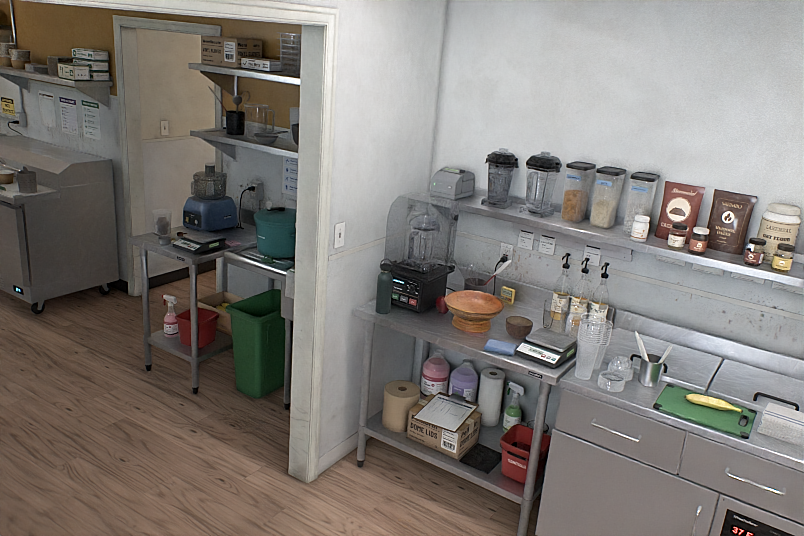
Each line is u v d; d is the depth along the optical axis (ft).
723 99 9.543
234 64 13.414
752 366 9.998
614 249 10.767
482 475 10.666
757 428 8.432
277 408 13.604
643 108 10.144
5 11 18.651
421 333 10.380
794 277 8.814
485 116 11.567
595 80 10.434
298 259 10.410
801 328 9.655
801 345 9.704
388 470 11.971
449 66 11.729
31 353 14.996
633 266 10.752
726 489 8.357
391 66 10.619
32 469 11.314
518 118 11.250
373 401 12.666
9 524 10.112
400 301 11.150
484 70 11.391
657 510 8.912
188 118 18.639
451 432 10.935
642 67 10.026
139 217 17.872
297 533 10.339
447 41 11.645
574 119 10.744
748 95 9.367
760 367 9.941
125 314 17.247
